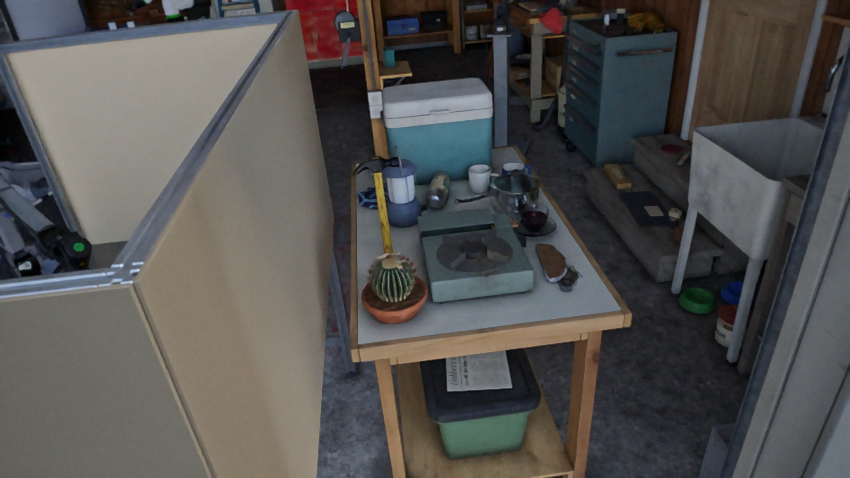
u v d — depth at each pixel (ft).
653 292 9.287
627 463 6.556
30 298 1.508
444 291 4.770
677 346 8.158
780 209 6.503
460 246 5.141
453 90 6.700
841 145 2.892
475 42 25.329
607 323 4.597
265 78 3.653
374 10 23.522
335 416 7.522
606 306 4.682
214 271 2.192
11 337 1.565
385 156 13.194
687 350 8.071
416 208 6.042
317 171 5.871
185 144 6.382
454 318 4.700
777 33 8.637
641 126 12.286
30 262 5.391
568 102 13.947
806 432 3.450
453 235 5.360
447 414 5.466
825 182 3.337
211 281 2.143
